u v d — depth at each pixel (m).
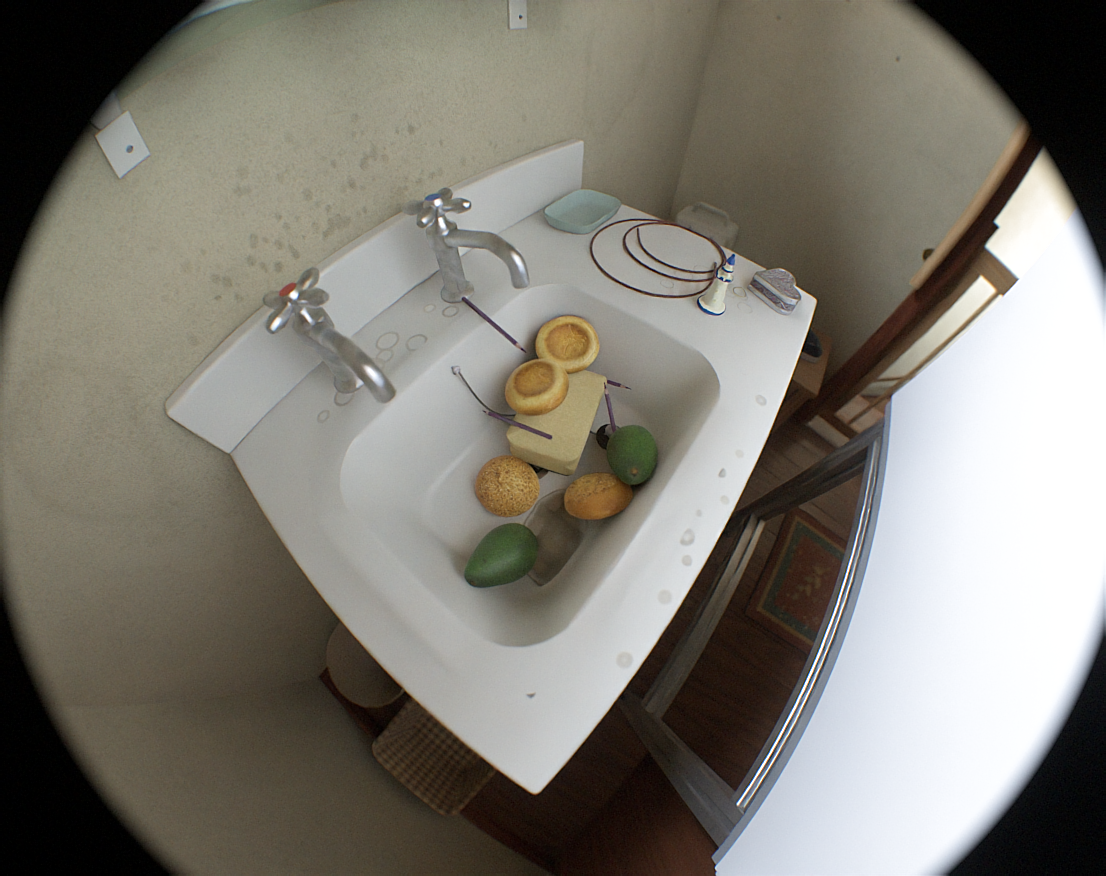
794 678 0.816
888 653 0.204
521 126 0.354
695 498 0.266
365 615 0.225
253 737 0.406
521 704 0.203
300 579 0.517
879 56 0.260
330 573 0.238
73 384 0.119
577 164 0.452
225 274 0.207
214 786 0.247
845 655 0.254
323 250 0.276
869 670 0.212
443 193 0.276
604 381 0.412
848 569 0.351
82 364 0.122
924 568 0.217
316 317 0.238
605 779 0.716
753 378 0.326
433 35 0.188
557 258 0.406
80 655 0.147
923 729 0.124
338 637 0.667
